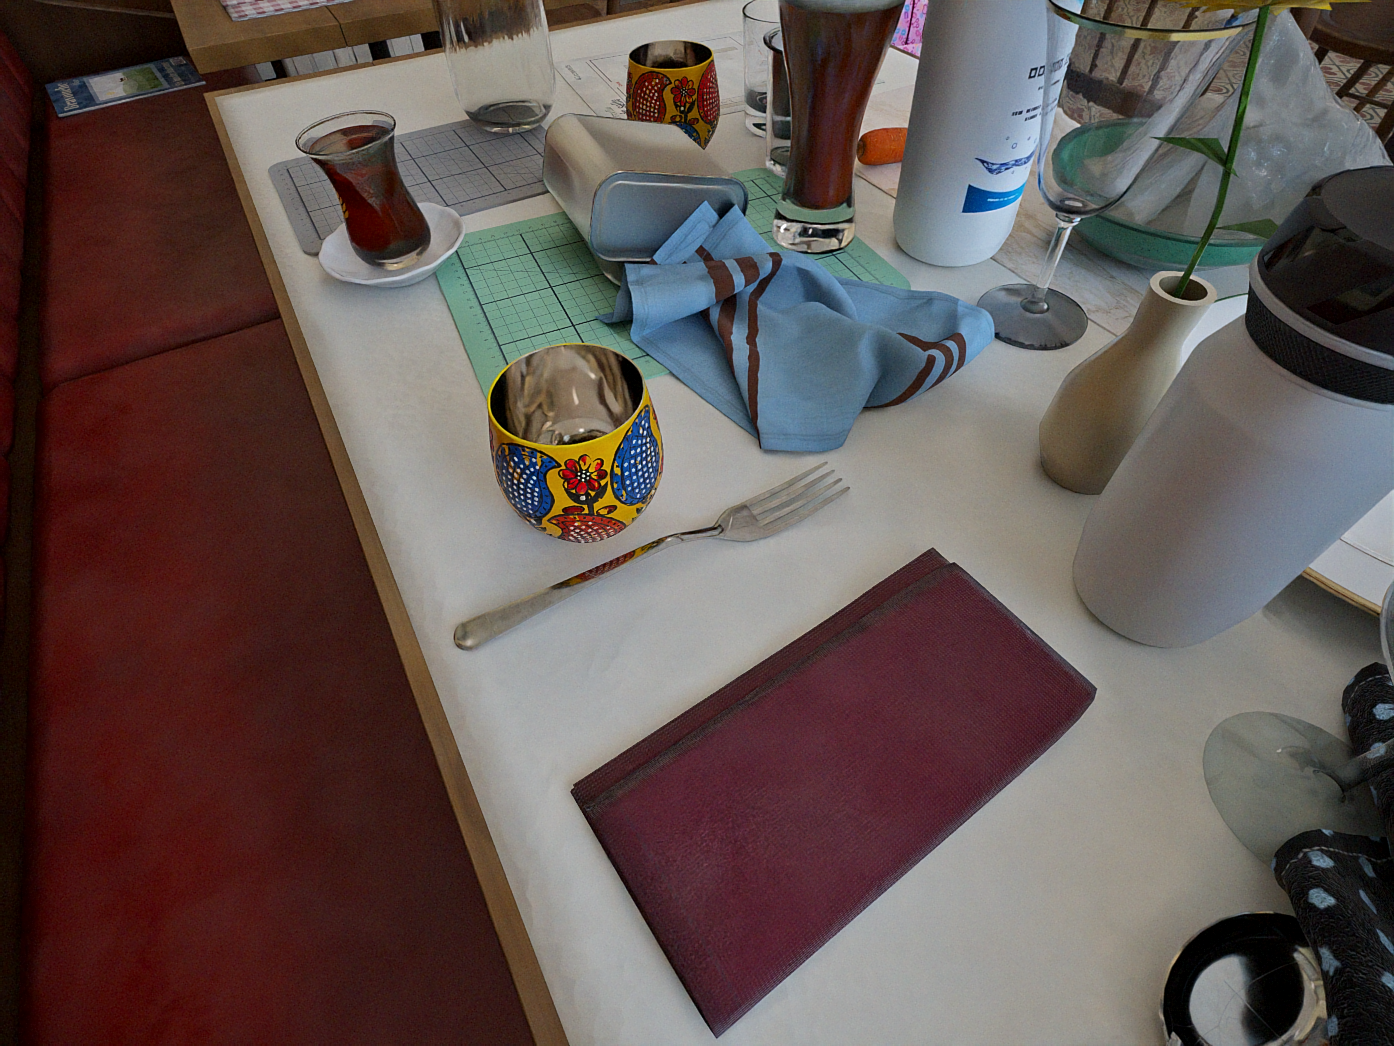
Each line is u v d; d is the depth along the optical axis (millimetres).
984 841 264
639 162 460
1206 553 259
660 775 274
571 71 768
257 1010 471
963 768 274
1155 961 239
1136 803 272
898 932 246
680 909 243
